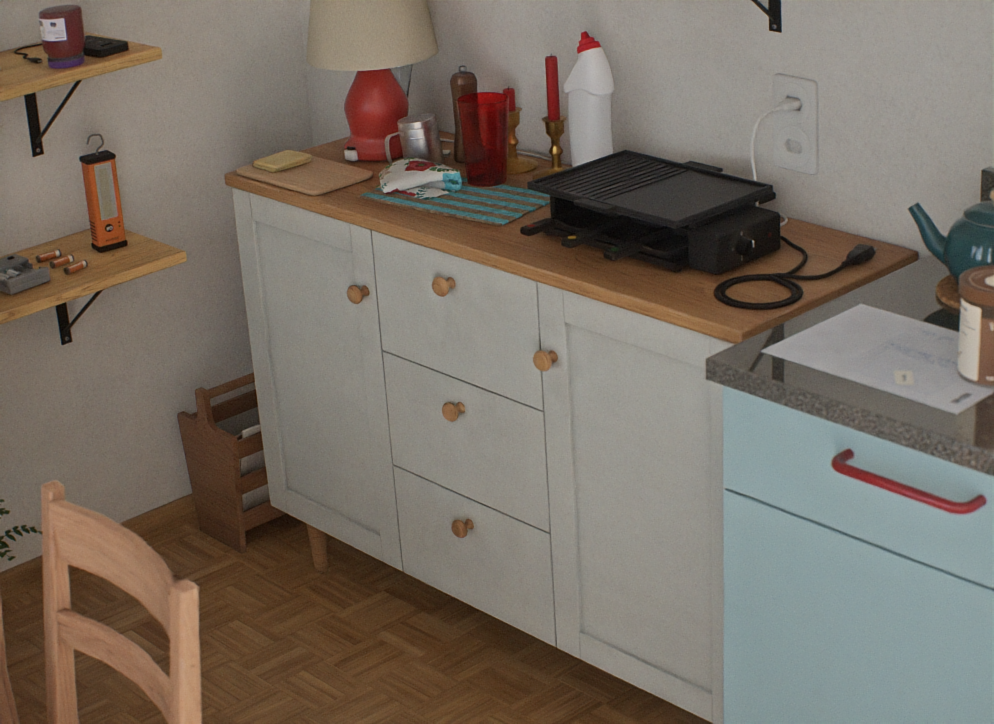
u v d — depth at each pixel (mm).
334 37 3249
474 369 3028
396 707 3236
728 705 2532
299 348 3408
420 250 3030
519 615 3160
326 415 3414
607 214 2961
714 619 2792
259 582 3675
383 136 3371
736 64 2970
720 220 2776
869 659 2301
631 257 2812
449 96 3524
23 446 3602
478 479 3118
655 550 2854
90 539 2201
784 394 2237
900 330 2364
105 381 3699
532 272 2830
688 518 2774
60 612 2273
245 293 3470
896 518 2192
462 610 3535
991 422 2099
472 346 3012
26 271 3313
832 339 2349
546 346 2875
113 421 3738
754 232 2767
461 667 3347
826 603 2327
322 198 3201
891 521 2200
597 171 2972
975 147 2677
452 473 3167
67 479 3695
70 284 3280
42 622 3562
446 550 3257
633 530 2877
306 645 3444
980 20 2594
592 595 3006
